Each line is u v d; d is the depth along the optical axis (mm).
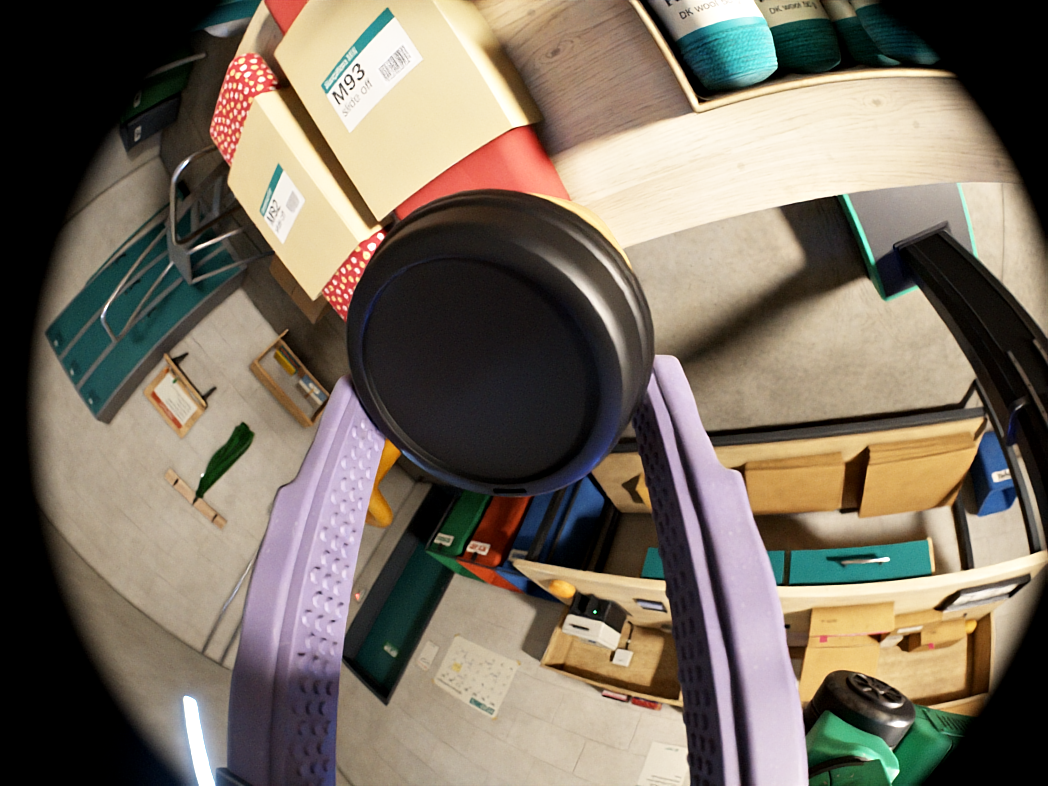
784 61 143
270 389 2669
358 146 295
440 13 171
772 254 1031
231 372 2419
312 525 57
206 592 1918
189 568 1845
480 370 65
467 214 51
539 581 1600
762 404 1503
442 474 80
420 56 207
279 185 361
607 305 53
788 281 1071
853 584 779
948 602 569
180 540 1835
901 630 725
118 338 845
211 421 2238
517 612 2138
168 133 1242
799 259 995
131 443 1573
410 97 242
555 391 64
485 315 59
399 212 361
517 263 51
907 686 695
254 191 380
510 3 196
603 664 1615
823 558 901
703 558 52
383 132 277
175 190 546
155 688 792
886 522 1291
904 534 1181
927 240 528
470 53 202
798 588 866
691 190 298
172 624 1542
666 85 228
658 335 1477
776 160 239
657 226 341
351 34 188
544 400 66
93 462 1225
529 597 2187
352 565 67
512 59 247
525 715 1562
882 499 1177
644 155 289
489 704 1693
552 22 207
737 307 1236
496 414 70
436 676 1986
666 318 1403
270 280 2224
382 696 2018
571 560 2043
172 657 1244
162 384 1848
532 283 54
